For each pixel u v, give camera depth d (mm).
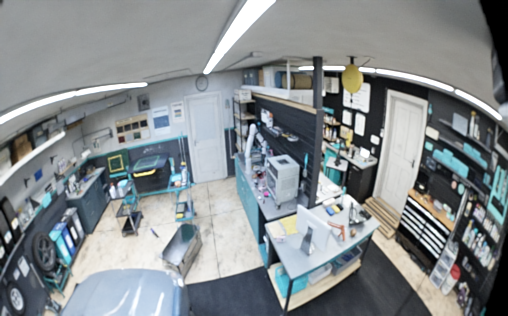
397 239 2283
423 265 1535
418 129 2045
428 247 1452
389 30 442
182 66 2066
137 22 443
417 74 1058
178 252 2461
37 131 1366
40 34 139
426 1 134
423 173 1872
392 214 2755
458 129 917
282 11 552
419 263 1638
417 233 1766
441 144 1440
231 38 834
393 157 2795
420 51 461
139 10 369
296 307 1939
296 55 1799
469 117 701
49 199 1800
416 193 1843
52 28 168
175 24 582
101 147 3892
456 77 378
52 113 1515
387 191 3020
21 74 169
